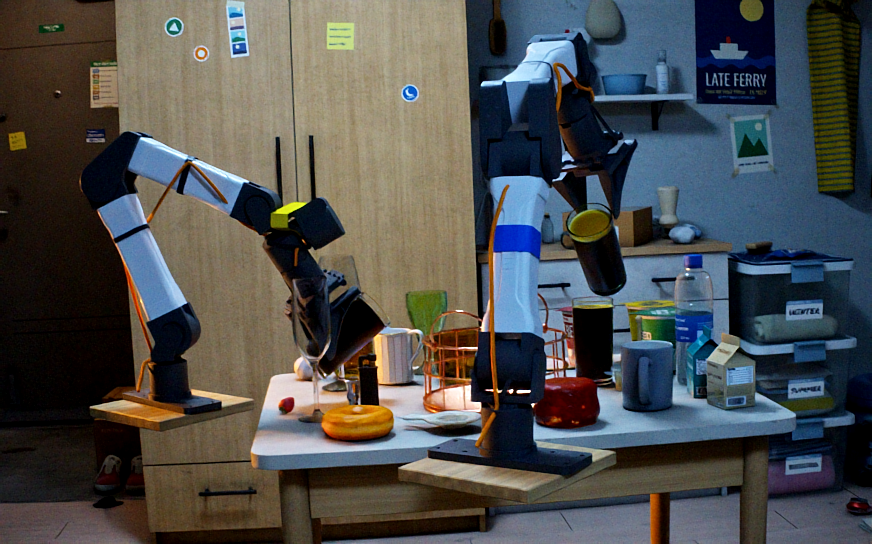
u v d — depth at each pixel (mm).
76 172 4997
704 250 3499
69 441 4755
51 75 4945
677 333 1865
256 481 3283
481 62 3829
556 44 1560
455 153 3255
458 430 1624
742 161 3949
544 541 3275
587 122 1650
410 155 3243
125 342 5088
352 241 3249
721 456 1631
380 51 3208
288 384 2022
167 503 3263
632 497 3601
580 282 3479
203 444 3258
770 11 3911
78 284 5043
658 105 3902
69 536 3419
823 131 3960
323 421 1602
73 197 5005
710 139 3932
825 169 3970
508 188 1408
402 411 1766
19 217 4988
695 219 3952
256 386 3259
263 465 1524
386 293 3272
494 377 1358
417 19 3210
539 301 3471
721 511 3453
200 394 1865
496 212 1400
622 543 3218
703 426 1576
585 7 3846
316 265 1785
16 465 4348
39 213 4996
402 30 3209
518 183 1405
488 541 3300
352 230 3246
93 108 4979
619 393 1828
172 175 1741
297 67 3189
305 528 1571
